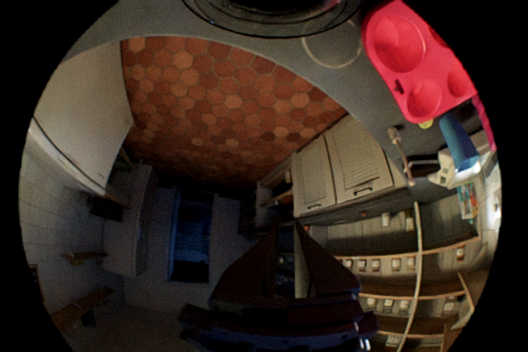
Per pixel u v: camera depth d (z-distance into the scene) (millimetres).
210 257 2782
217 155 1777
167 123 1155
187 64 622
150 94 779
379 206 677
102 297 781
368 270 974
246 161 1917
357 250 1132
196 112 1079
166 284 2200
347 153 936
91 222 997
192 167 2076
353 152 882
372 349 477
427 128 125
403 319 450
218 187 2884
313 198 1219
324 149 1157
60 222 402
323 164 1153
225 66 688
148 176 1820
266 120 1206
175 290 2256
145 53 416
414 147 188
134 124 1053
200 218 7378
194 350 1134
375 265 763
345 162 944
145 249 1902
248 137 1445
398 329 381
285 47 95
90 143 449
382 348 423
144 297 1879
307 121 1171
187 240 8593
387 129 175
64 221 469
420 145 174
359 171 830
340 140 998
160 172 2204
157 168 2056
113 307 1103
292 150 1634
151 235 2348
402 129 160
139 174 1751
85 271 705
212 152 1709
